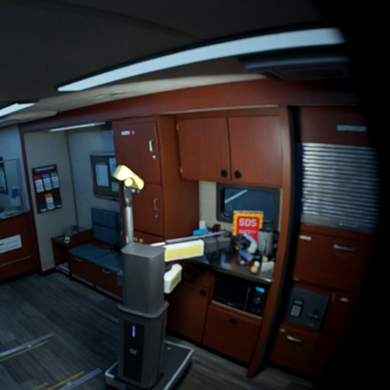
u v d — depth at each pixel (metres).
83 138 3.976
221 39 0.647
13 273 4.230
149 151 2.350
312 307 1.339
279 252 1.451
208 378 1.823
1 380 2.281
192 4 0.451
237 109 1.799
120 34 0.667
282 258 1.432
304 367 1.308
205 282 2.058
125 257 1.630
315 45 0.545
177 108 1.880
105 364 2.327
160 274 1.552
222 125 1.930
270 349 1.619
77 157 4.183
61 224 4.380
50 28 0.595
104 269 3.353
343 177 1.100
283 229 1.414
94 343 2.655
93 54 0.860
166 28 0.605
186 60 0.865
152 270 1.524
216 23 0.543
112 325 2.897
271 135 1.588
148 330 1.575
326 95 0.946
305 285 1.414
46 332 2.956
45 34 0.633
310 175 1.324
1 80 1.105
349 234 1.071
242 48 0.658
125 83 1.509
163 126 2.246
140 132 2.388
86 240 4.125
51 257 4.353
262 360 1.681
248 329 1.707
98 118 2.619
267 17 0.444
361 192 0.988
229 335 1.867
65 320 3.134
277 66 0.766
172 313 2.409
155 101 2.032
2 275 4.148
